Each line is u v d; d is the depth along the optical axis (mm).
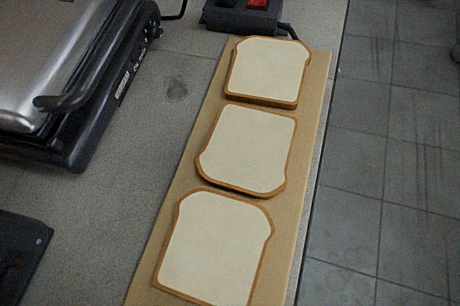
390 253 1098
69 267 311
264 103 355
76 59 320
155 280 271
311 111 350
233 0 404
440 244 1095
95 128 341
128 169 356
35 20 326
